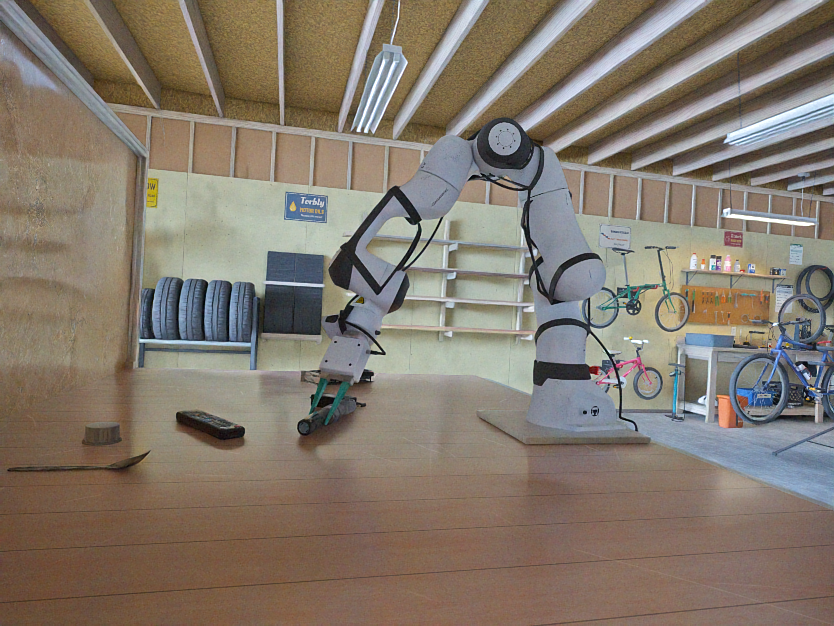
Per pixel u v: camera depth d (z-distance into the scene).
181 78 5.262
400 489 0.767
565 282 1.135
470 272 5.944
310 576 0.508
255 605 0.455
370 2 3.696
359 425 1.169
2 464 0.785
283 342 5.809
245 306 5.111
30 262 1.141
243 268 5.699
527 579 0.525
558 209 1.184
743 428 6.202
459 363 6.292
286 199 5.792
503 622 0.449
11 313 1.072
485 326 6.363
